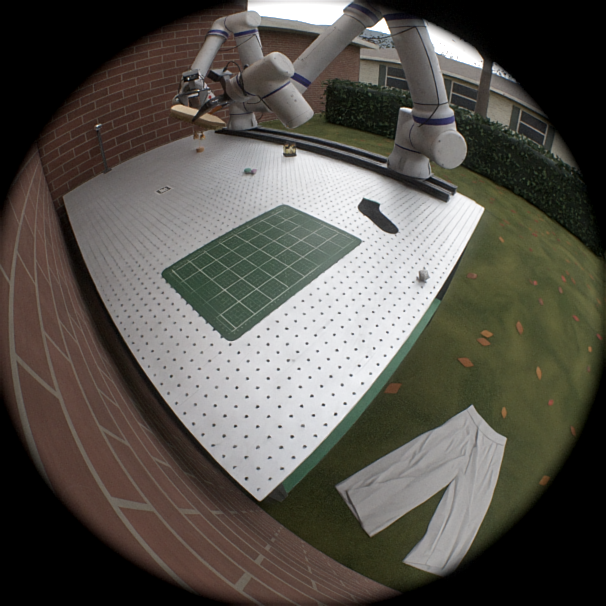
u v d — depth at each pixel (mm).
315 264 675
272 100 634
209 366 488
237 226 789
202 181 1032
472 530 741
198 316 567
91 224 858
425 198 975
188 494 302
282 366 494
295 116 676
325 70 5403
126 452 227
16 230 217
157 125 1465
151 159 1347
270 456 384
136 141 1422
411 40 472
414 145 877
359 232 778
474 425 1130
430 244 759
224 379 472
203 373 477
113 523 92
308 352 514
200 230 779
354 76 6229
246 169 1059
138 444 297
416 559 695
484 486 894
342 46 602
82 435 153
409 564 686
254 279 637
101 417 235
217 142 1464
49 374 162
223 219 818
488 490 869
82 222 880
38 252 331
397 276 658
